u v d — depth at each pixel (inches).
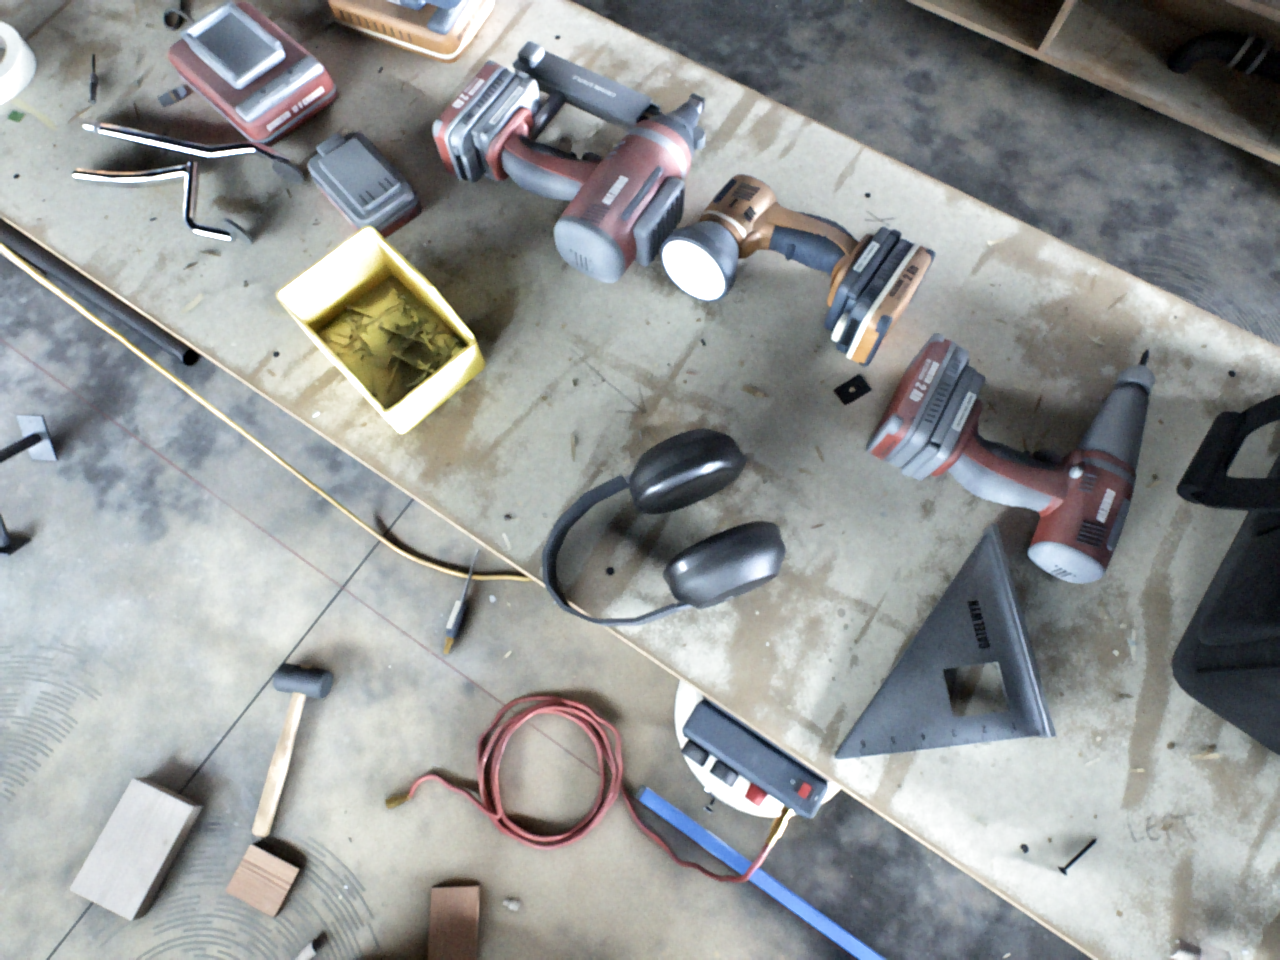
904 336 30.39
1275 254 75.22
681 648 26.40
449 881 57.53
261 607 64.69
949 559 27.34
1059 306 30.77
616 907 56.82
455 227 32.41
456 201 32.86
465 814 59.08
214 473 68.83
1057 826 24.38
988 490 26.53
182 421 70.60
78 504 67.99
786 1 87.39
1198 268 74.80
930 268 31.44
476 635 63.69
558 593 26.46
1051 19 79.47
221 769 60.39
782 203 32.62
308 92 33.15
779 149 33.59
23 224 32.74
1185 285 74.17
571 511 26.59
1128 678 25.88
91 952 56.23
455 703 61.87
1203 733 25.27
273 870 57.33
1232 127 74.47
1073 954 55.45
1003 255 31.62
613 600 27.00
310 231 32.43
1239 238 75.90
